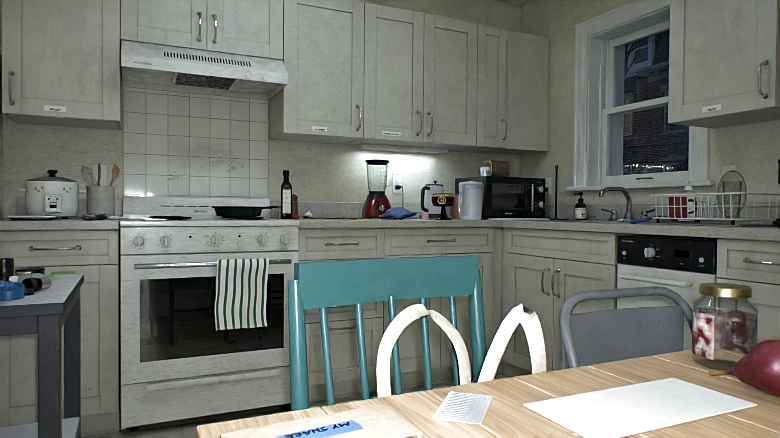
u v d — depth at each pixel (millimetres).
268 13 2807
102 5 2483
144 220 2339
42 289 1559
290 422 520
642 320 1277
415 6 3531
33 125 2647
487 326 3080
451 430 531
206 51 2666
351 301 937
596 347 1222
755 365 631
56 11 2407
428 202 3396
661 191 2863
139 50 2483
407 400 614
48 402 1347
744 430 537
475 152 3739
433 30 3217
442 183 3645
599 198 3244
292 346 868
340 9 2966
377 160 3217
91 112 2466
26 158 2638
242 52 2747
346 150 3346
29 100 2363
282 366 2537
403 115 3153
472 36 3336
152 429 2360
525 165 3857
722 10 2241
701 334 758
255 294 2396
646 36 3138
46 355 1343
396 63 3127
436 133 3240
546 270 2746
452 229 2968
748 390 658
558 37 3556
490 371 691
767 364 619
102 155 2777
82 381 2228
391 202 3485
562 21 3523
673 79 2436
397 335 854
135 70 2602
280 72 2719
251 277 2378
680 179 2874
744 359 655
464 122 3333
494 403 606
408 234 2852
